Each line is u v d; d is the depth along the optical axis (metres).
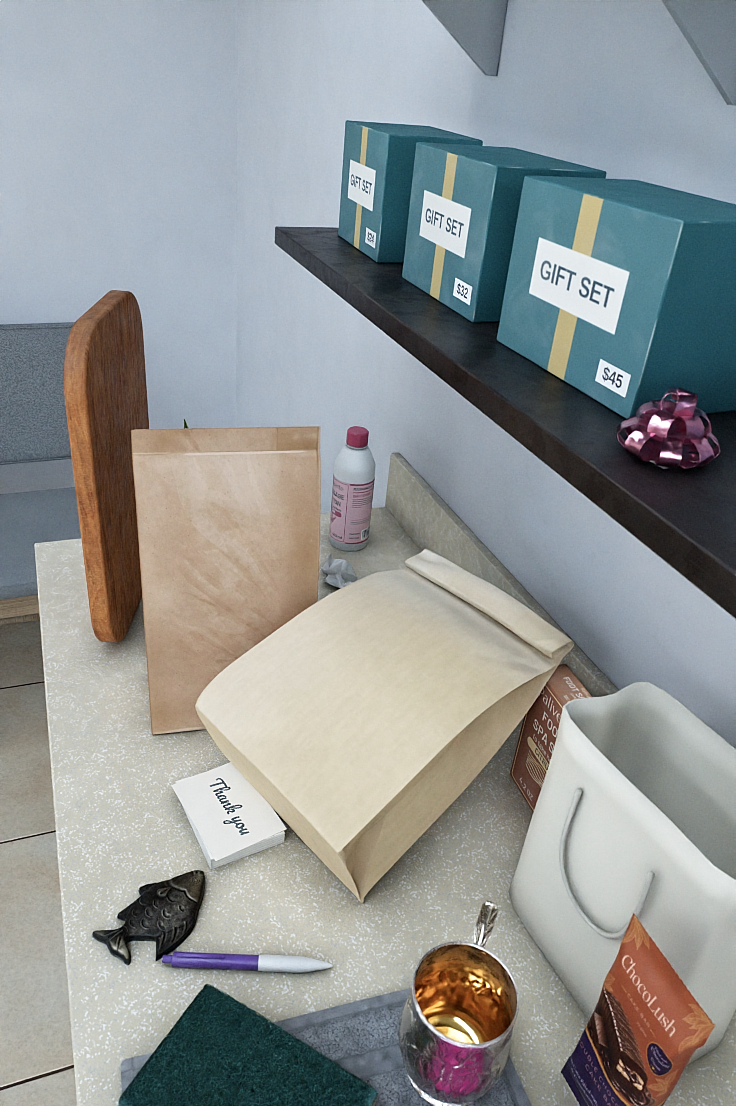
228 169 2.141
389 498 1.387
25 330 2.033
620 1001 0.539
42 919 1.678
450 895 0.765
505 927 0.741
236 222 2.217
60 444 2.172
